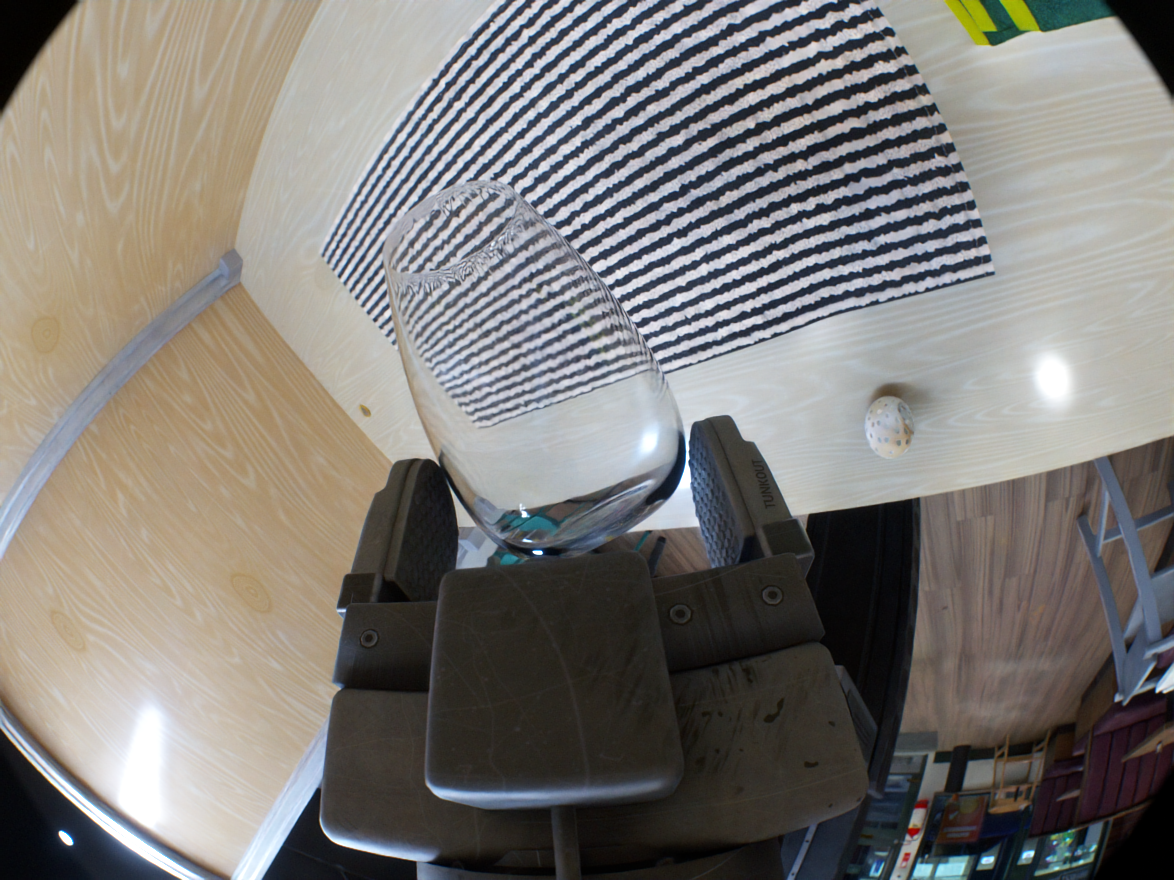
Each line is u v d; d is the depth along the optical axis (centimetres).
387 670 7.6
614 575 6.4
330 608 73.1
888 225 25.2
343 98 34.6
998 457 31.8
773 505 10.4
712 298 36.1
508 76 28.6
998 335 25.6
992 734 224.8
